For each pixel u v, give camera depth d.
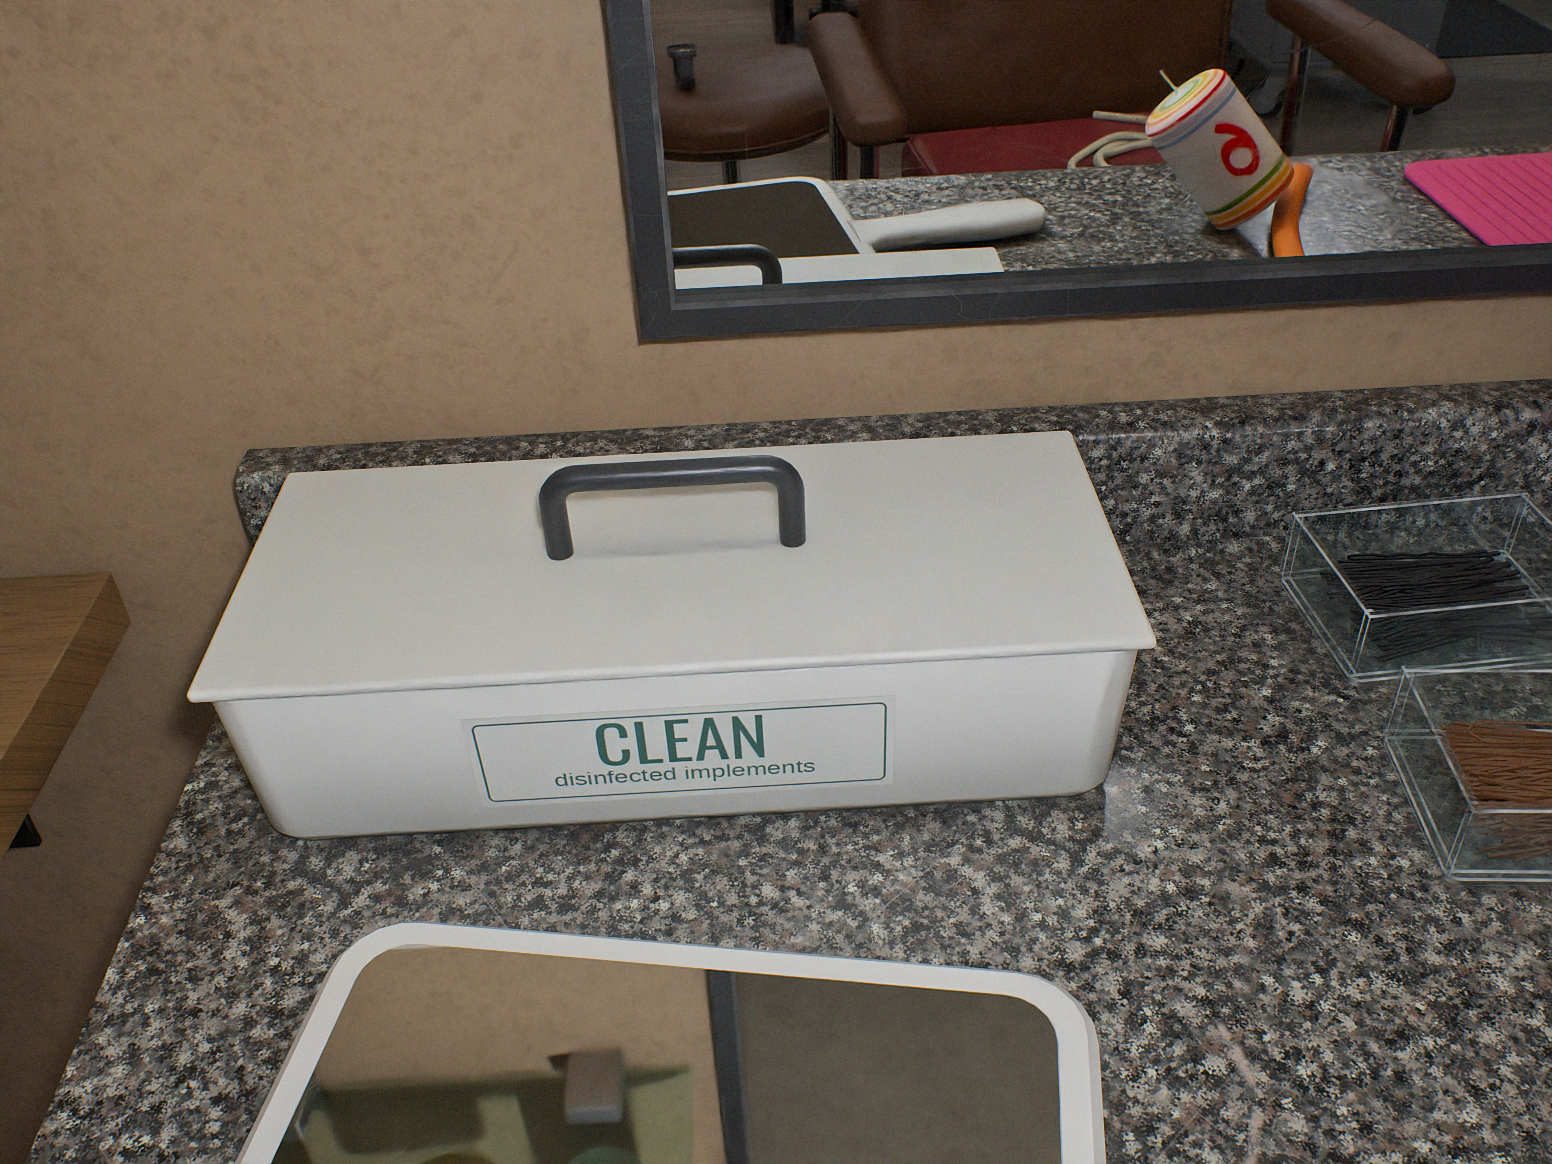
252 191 0.448
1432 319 0.493
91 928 0.655
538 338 0.483
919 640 0.376
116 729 0.581
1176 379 0.503
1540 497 0.514
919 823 0.411
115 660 0.560
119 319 0.472
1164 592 0.496
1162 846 0.400
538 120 0.438
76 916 0.649
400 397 0.494
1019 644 0.373
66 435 0.498
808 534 0.418
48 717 0.479
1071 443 0.454
